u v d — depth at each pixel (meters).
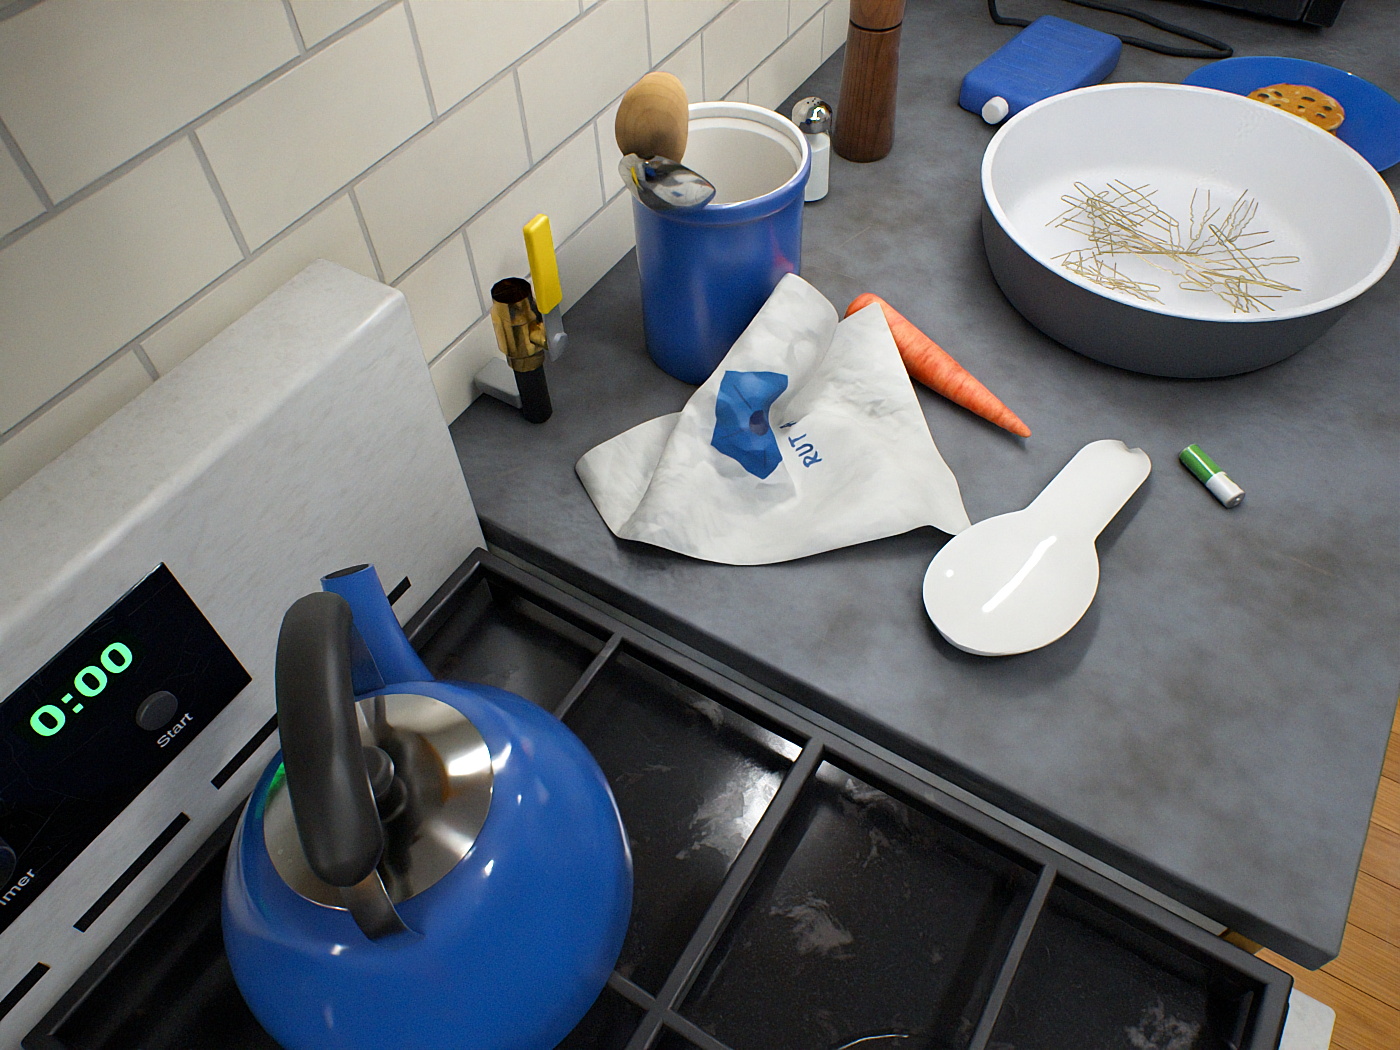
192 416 0.483
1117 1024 0.531
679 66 0.820
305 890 0.414
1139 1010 0.534
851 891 0.576
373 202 0.597
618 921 0.501
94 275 0.469
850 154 0.936
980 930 0.561
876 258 0.855
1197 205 0.869
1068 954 0.552
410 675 0.517
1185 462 0.701
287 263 0.561
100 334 0.483
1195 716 0.592
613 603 0.679
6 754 0.437
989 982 0.545
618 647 0.635
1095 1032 0.529
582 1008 0.491
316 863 0.348
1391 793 1.505
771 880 0.581
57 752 0.460
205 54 0.471
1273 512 0.681
